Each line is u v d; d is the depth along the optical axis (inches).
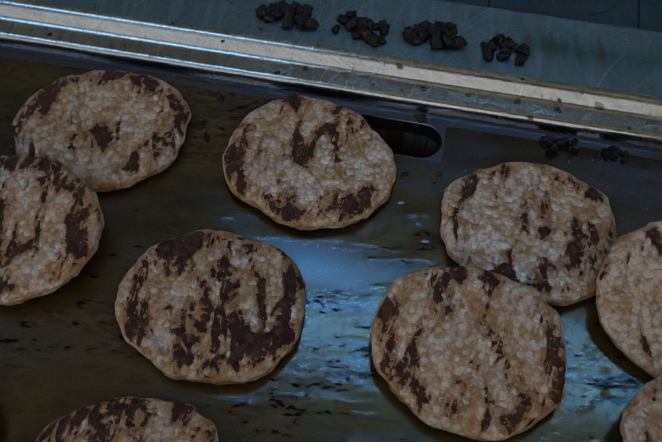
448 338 22.12
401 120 26.40
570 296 23.09
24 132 25.33
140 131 25.44
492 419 21.36
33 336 22.80
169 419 20.86
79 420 21.19
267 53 26.72
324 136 25.43
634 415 20.97
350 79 26.54
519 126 26.33
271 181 24.65
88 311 23.17
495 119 26.29
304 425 21.76
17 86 26.79
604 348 22.89
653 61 26.38
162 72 27.15
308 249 24.18
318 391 22.19
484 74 26.09
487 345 22.04
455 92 26.34
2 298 22.64
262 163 24.95
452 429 21.36
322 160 25.03
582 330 23.13
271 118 25.74
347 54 26.41
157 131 25.43
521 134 26.21
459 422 21.37
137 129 25.47
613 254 23.13
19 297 22.65
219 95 26.61
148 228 24.43
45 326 22.94
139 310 22.69
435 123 26.36
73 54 27.30
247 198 24.49
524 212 24.28
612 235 24.03
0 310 23.14
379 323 22.35
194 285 23.02
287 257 23.54
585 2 76.17
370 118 26.53
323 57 26.53
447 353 21.97
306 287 23.61
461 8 27.31
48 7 27.11
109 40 27.13
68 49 27.22
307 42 26.53
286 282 23.10
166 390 22.14
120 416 21.06
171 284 23.05
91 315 23.10
